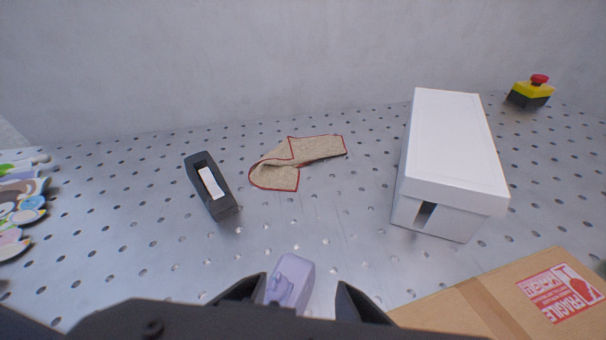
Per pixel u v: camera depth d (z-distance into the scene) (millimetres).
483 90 845
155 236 423
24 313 338
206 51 621
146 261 388
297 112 785
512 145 569
